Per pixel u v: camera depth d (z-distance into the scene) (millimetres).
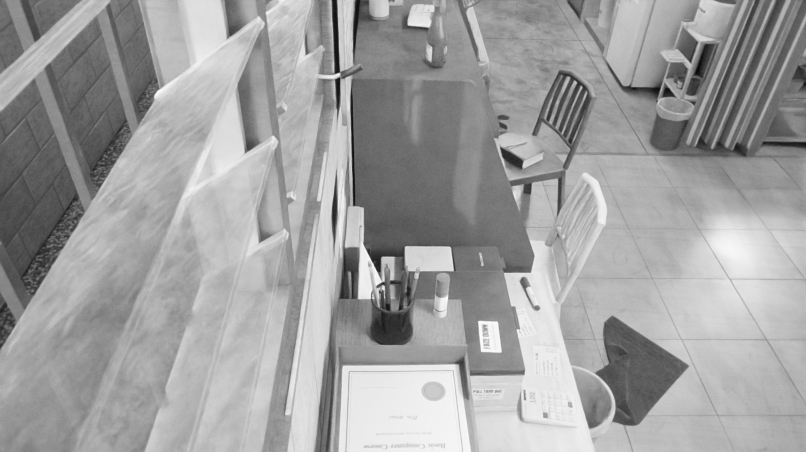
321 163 1091
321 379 1045
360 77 1649
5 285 400
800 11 3435
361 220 1700
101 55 3821
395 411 1045
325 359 1117
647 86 4769
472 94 1681
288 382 729
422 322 1208
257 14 585
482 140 1774
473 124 1740
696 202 3684
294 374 737
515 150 3141
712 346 2819
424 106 1700
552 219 3507
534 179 3095
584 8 5792
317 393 995
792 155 4139
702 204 3671
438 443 1001
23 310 415
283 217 743
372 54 1770
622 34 4782
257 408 666
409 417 1037
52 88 446
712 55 4425
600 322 2909
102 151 3847
